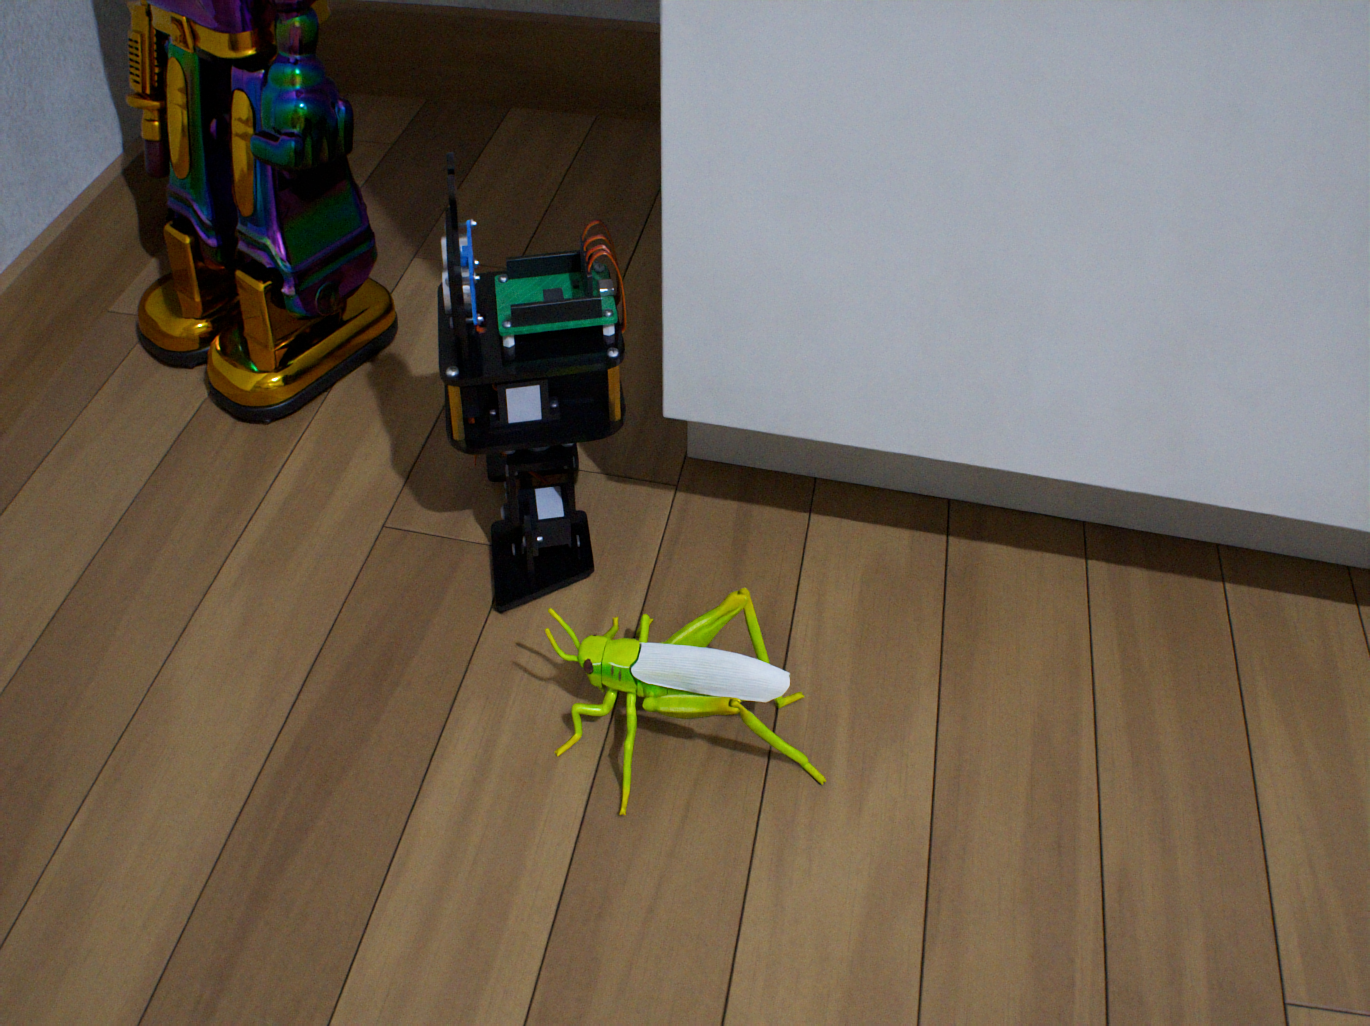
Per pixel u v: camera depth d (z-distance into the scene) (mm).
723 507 625
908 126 471
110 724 523
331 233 667
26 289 670
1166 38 431
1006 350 511
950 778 510
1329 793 502
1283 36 420
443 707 534
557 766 513
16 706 529
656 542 607
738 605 512
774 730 527
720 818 496
